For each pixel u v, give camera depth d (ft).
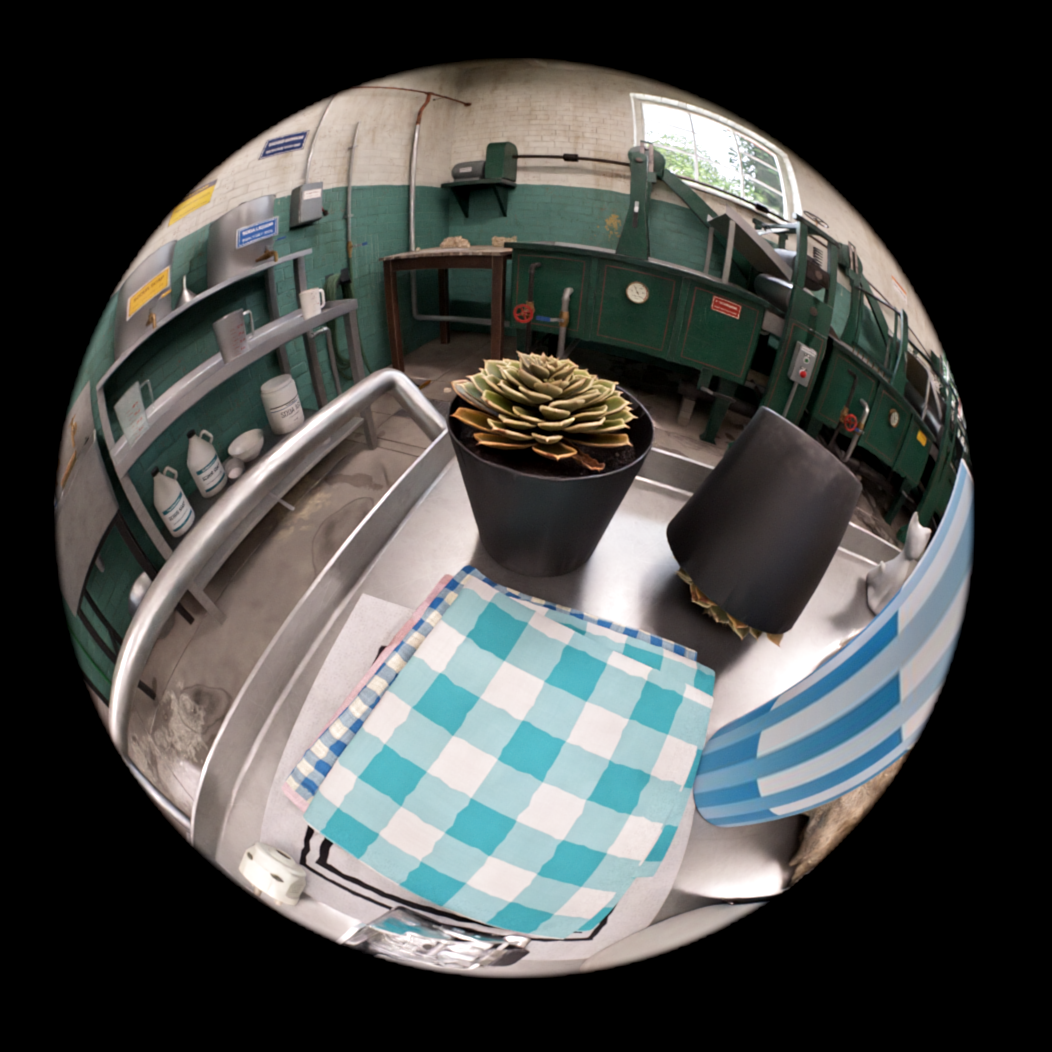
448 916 0.259
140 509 1.793
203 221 1.543
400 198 5.398
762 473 0.503
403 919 0.198
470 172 5.601
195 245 1.816
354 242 5.089
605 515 0.633
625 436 0.579
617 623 0.656
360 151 3.344
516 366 0.659
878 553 0.779
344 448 5.481
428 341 9.177
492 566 0.802
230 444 4.445
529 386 0.580
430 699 0.538
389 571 0.778
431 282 8.141
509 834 0.384
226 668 2.739
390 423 6.014
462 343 9.041
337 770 0.418
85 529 1.044
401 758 0.459
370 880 0.299
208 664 2.701
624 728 0.514
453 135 5.064
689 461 0.939
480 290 8.842
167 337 2.400
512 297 5.453
